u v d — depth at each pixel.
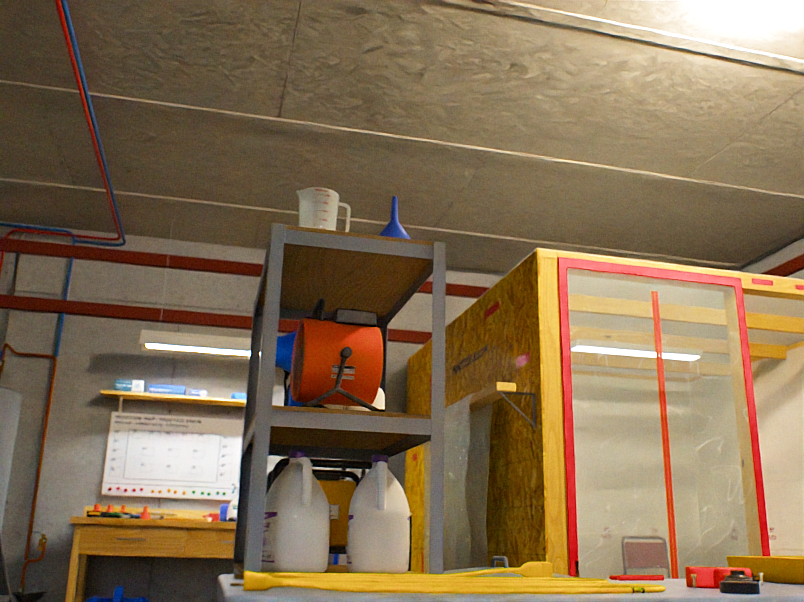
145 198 5.110
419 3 3.208
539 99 3.887
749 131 4.128
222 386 5.623
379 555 1.868
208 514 4.879
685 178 4.674
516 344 3.739
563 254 3.626
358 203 5.147
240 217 5.414
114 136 4.340
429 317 6.175
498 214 5.267
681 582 1.699
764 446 5.329
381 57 3.578
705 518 5.886
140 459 5.321
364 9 3.253
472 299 6.313
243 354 5.358
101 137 4.354
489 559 3.810
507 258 6.075
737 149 4.320
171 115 4.111
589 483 5.823
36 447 5.200
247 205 5.216
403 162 4.574
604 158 4.465
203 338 5.237
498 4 3.184
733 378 3.752
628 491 5.881
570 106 3.942
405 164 4.597
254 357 2.568
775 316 4.537
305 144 4.389
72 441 5.267
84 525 4.667
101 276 5.636
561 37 3.402
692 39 3.369
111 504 5.214
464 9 3.238
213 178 4.831
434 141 4.314
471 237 5.644
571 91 3.810
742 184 4.737
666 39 3.374
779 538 5.094
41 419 5.258
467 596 1.163
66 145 4.451
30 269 5.526
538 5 3.201
